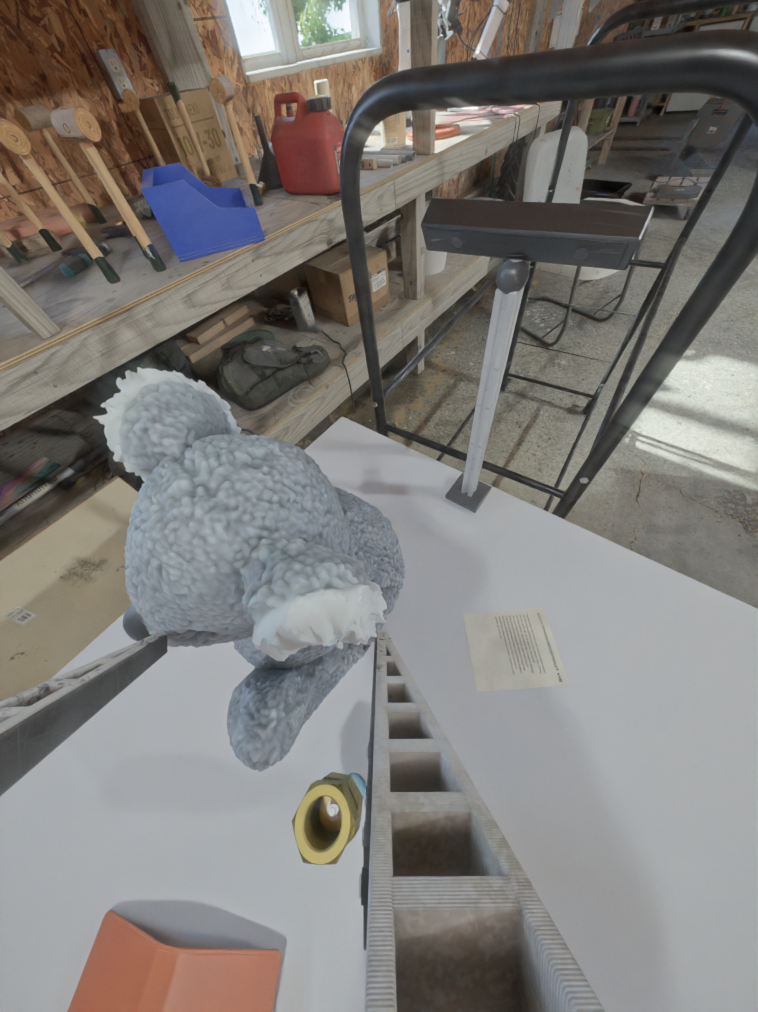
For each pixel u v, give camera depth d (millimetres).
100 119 1245
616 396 696
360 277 549
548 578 473
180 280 806
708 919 289
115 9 1168
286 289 1817
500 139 1613
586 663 407
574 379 1939
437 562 504
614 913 296
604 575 467
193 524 104
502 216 254
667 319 2192
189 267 839
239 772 380
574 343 2144
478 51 1681
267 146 1174
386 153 1299
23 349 660
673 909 294
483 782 354
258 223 871
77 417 1432
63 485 1158
